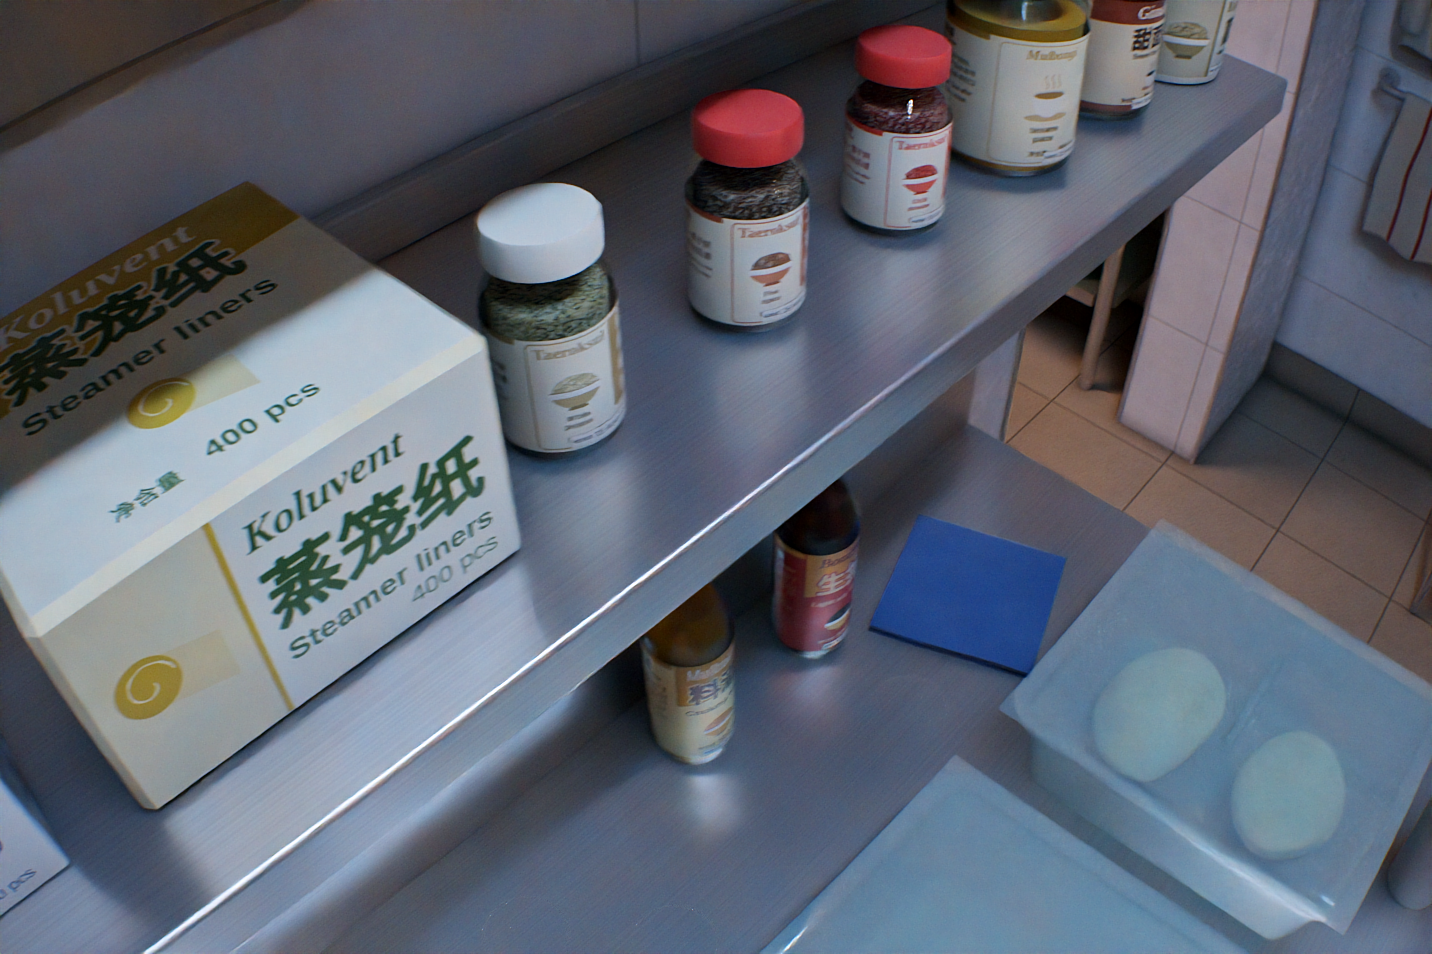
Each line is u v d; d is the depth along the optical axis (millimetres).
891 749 935
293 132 496
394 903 828
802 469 458
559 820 888
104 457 313
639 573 412
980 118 596
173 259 391
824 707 967
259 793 342
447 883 843
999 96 581
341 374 339
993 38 561
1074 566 1077
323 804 341
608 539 424
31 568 281
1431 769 886
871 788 909
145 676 305
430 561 382
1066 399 2566
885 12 769
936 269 549
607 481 445
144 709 310
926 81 510
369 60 507
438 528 377
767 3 696
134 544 288
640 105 642
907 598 1041
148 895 312
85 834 325
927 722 954
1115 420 2515
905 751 934
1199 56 707
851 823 886
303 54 477
